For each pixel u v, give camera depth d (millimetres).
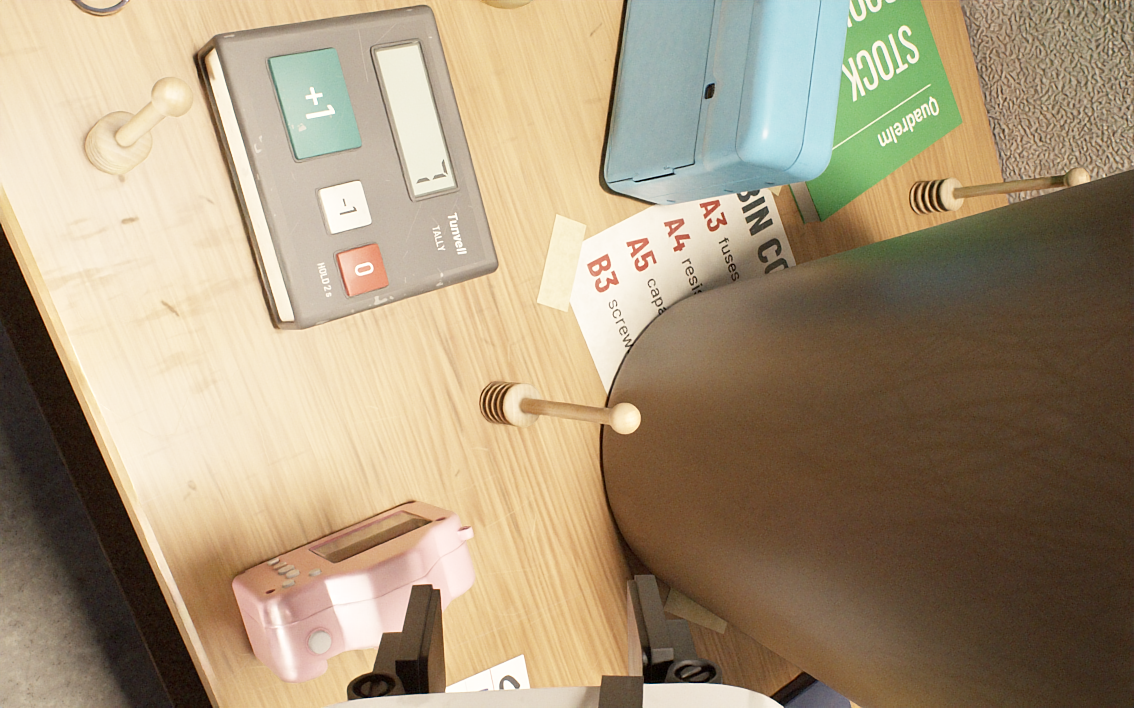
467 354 497
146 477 422
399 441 479
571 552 527
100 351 413
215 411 436
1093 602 293
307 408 457
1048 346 325
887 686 379
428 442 487
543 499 519
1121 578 286
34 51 401
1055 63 653
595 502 535
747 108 438
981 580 326
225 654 439
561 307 523
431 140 448
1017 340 336
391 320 477
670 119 489
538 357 517
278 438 450
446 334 491
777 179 463
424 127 446
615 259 541
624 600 544
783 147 439
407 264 442
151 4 423
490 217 503
